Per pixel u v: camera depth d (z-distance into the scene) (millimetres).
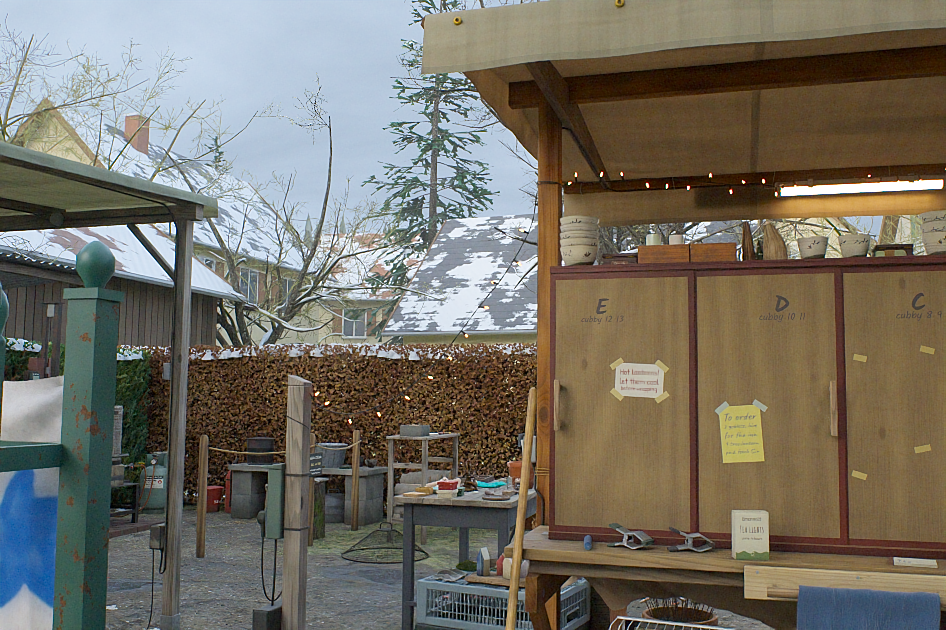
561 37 2051
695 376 2393
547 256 2815
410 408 9380
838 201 3572
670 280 2429
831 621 1985
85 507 1236
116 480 7747
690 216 3741
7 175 3712
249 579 5829
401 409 9063
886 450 2248
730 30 1940
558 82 2688
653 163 3541
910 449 2232
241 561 6461
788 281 2347
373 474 8496
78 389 1257
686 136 3241
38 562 1368
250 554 6755
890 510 2232
